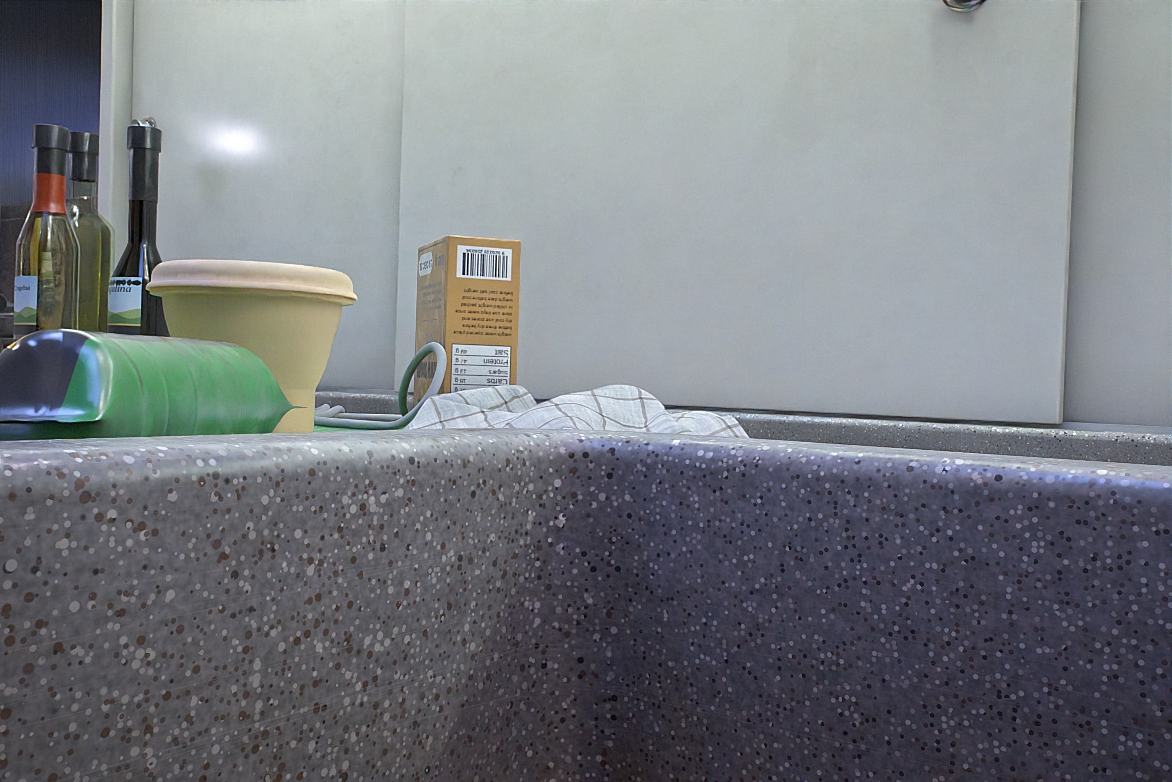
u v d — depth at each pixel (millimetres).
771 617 273
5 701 183
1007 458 256
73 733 192
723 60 878
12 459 185
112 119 1360
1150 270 722
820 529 266
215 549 214
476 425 711
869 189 808
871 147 807
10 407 353
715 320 879
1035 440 725
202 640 213
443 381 791
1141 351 725
